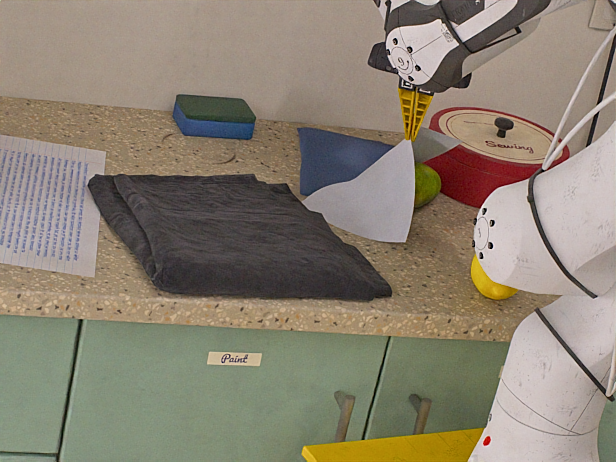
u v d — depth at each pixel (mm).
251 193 2172
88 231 2037
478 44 1815
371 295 2016
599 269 1739
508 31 1793
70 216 2061
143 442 2033
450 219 2276
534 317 1845
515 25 1772
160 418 2024
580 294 1775
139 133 2319
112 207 2072
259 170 2291
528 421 1828
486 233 1740
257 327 1975
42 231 2013
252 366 2023
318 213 2187
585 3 2496
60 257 1966
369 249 2148
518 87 2530
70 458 2019
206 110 2348
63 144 2239
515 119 2445
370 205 2209
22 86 2343
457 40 1823
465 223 2274
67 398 2004
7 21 2297
